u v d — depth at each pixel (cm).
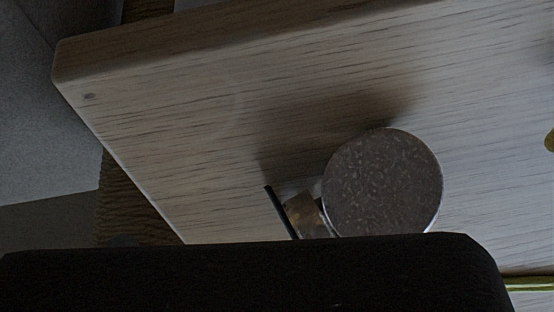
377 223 52.7
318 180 57.9
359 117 54.0
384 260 6.8
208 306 6.4
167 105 53.5
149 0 113.3
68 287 6.6
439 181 52.5
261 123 54.4
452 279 6.5
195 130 54.9
